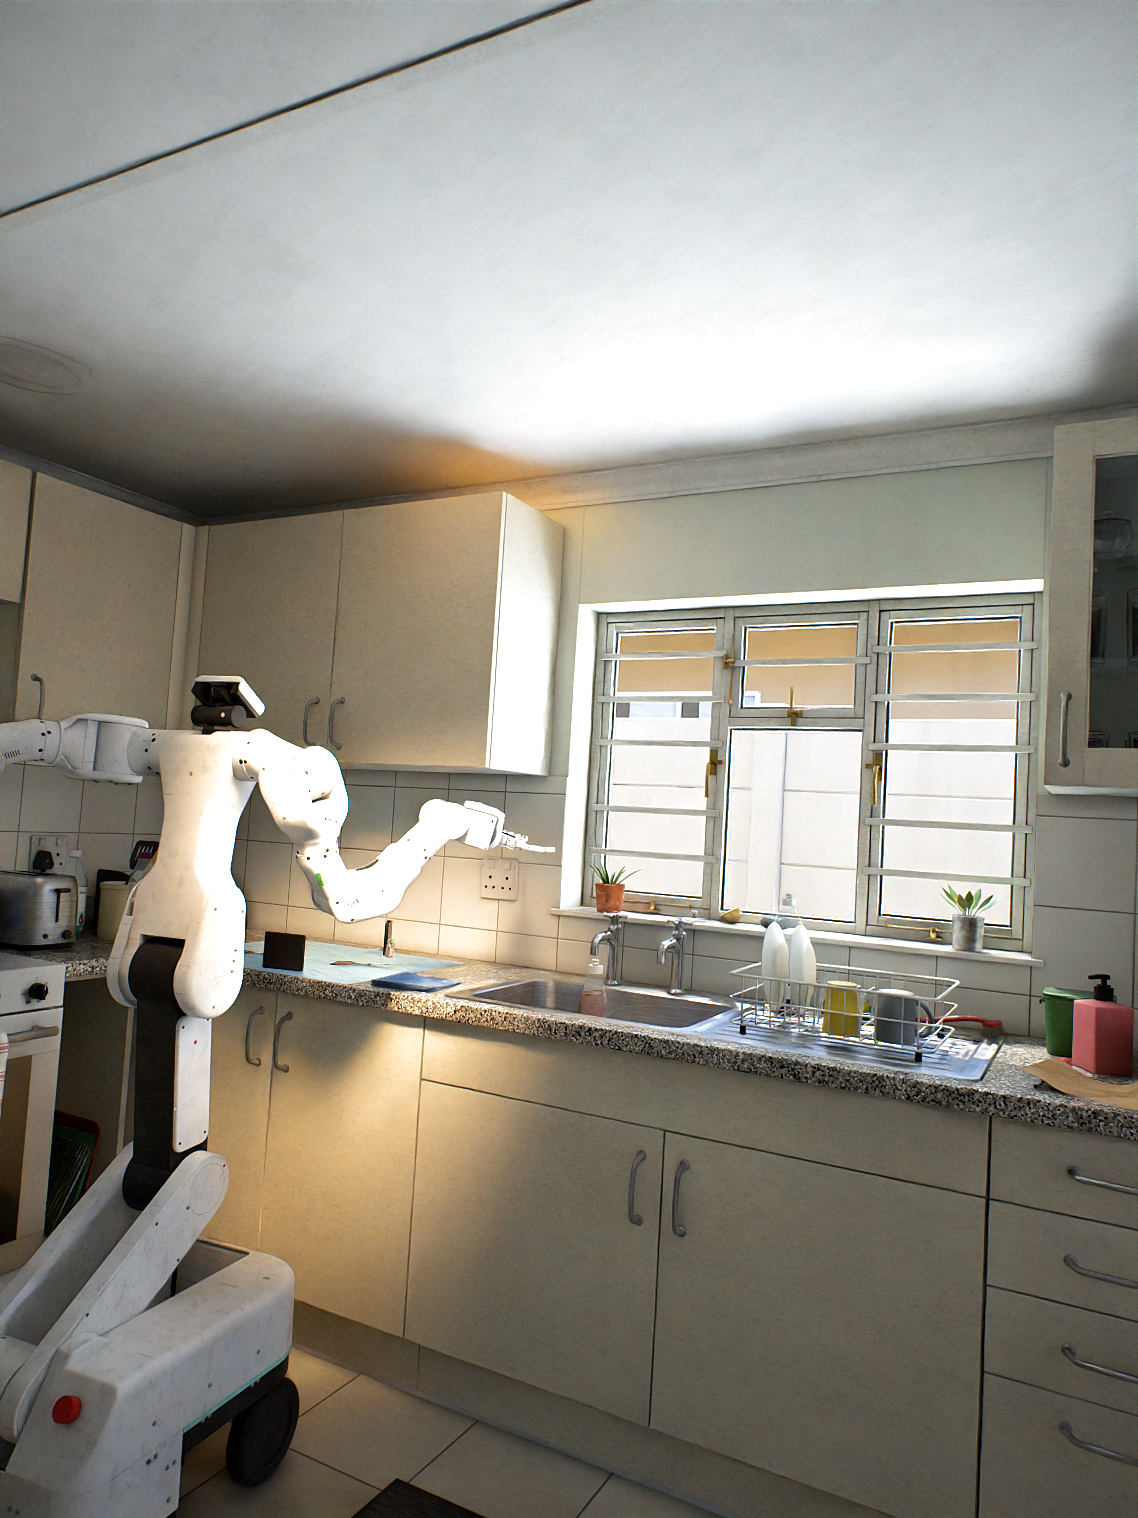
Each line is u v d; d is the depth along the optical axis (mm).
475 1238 2204
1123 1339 1632
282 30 1281
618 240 1699
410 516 2764
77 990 2814
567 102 1379
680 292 1852
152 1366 1701
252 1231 2499
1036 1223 1703
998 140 1404
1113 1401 1632
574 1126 2115
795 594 2606
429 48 1296
